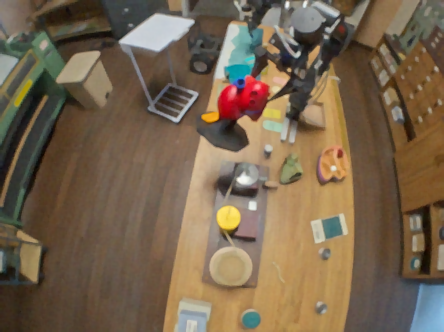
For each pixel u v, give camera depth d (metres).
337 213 0.723
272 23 2.393
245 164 0.667
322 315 0.565
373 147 1.893
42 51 1.332
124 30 2.307
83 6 2.448
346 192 0.758
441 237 1.011
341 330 0.532
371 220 1.579
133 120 1.928
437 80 1.131
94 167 1.713
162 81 2.147
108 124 1.906
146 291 1.320
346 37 0.512
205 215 0.712
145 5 1.952
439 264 0.934
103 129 1.881
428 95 1.286
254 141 0.837
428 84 1.266
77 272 1.320
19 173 1.487
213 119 0.525
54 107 1.823
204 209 0.721
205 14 2.803
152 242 1.481
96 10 2.423
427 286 1.243
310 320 0.560
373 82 2.331
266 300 0.596
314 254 0.661
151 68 2.239
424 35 1.380
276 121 0.882
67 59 2.405
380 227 1.550
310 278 0.625
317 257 0.656
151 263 1.414
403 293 1.261
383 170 1.787
